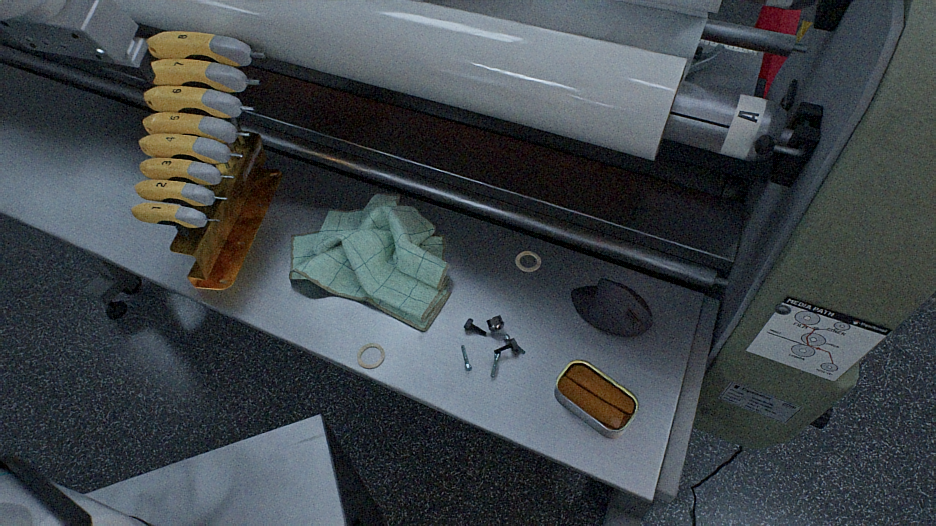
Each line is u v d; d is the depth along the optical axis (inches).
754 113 23.84
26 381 69.46
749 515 57.29
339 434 64.08
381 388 67.42
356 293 32.78
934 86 18.49
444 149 40.07
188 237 31.49
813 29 33.48
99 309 75.78
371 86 45.37
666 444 26.95
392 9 28.15
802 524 56.60
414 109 44.29
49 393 68.35
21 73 48.35
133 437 64.58
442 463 61.69
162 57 31.20
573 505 58.52
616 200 36.50
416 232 34.00
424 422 64.64
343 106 43.53
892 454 60.55
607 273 33.25
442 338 30.94
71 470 62.47
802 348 27.20
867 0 23.20
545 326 31.18
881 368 66.72
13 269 80.59
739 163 31.55
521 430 27.61
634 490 25.67
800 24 113.17
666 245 34.66
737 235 34.38
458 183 38.96
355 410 65.80
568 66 25.26
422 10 27.89
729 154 25.19
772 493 58.52
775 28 74.99
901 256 21.67
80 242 36.14
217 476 31.18
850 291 23.51
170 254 35.27
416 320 31.52
